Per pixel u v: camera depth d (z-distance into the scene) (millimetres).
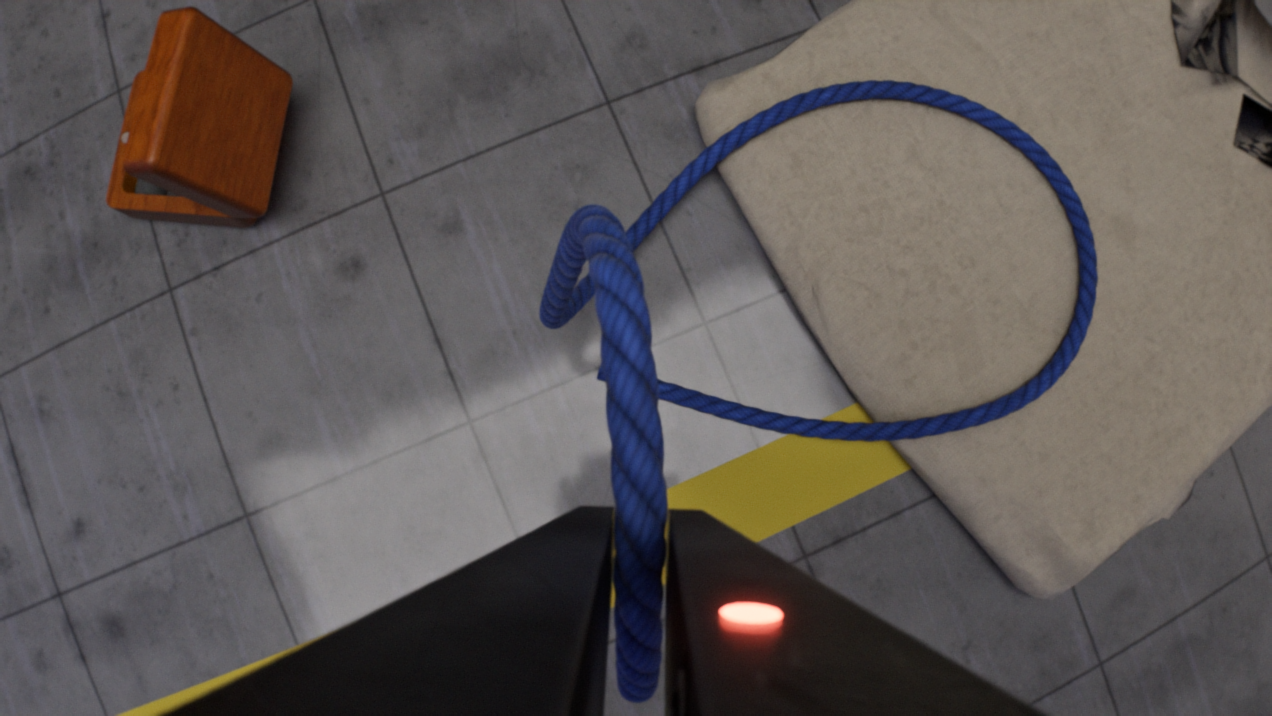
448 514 311
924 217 321
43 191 317
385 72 329
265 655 301
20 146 319
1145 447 310
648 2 338
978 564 318
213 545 305
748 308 325
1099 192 329
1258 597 321
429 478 312
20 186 317
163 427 309
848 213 316
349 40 330
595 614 73
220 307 315
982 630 315
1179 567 321
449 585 70
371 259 320
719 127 314
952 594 316
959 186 324
